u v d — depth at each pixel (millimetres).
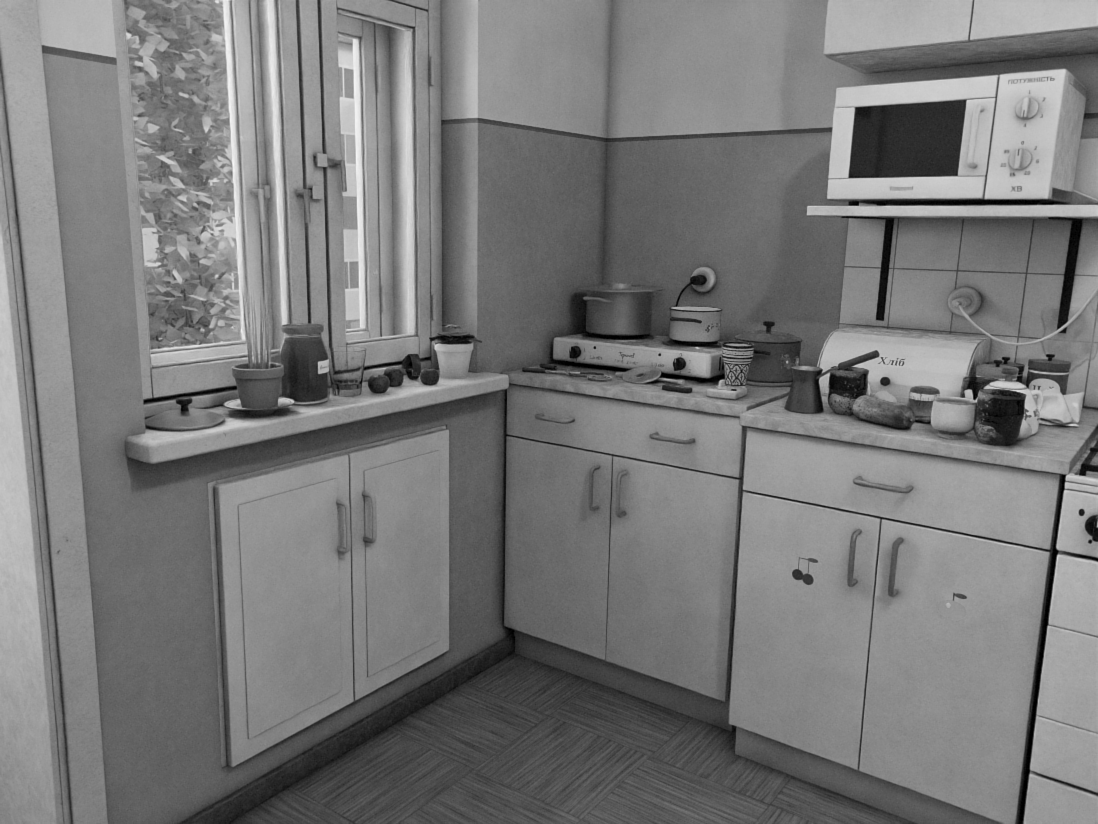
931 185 1964
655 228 2747
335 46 2077
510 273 2502
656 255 2758
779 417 1995
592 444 2396
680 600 2311
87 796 1695
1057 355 2178
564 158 2632
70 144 1523
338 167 2128
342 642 2148
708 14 2553
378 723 2293
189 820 1882
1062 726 1732
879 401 1935
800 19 2410
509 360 2550
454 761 2189
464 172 2363
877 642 1941
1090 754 1712
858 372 1998
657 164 2711
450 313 2465
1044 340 2190
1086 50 2023
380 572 2214
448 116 2366
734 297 2632
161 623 1778
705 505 2228
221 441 1736
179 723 1843
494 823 1970
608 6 2707
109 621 1691
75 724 1656
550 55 2516
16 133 1446
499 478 2586
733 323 2646
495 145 2381
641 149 2734
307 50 2017
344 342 2213
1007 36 1888
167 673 1804
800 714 2070
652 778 2138
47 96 1486
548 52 2507
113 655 1707
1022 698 1791
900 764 1953
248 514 1878
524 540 2583
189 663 1842
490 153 2369
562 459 2461
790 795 2089
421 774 2136
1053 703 1734
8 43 1422
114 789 1749
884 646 1933
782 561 2038
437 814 1996
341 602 2127
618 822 1981
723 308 2657
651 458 2297
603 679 2557
